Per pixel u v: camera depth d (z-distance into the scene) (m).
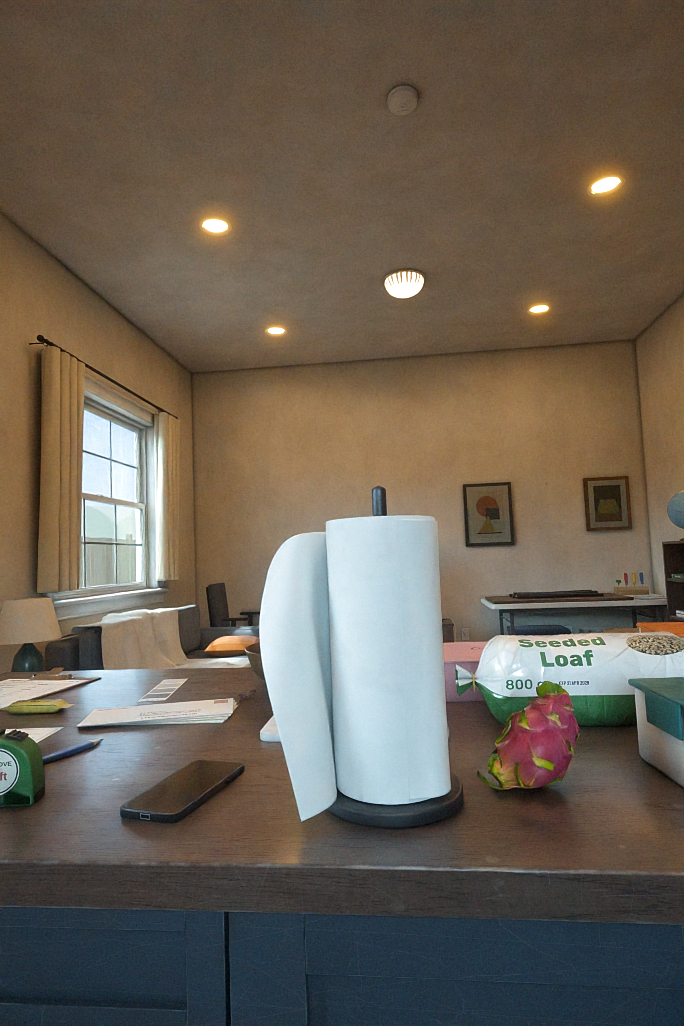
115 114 2.548
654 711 0.646
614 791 0.611
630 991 0.498
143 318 4.645
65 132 2.643
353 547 0.587
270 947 0.526
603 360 5.569
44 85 2.385
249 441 5.902
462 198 3.241
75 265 3.797
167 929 0.537
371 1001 0.521
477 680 0.881
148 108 2.522
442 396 5.716
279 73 2.367
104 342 4.263
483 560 5.569
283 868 0.490
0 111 2.511
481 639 5.523
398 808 0.556
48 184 2.993
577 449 5.541
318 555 0.651
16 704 1.036
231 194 3.127
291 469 5.835
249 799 0.626
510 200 3.278
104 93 2.435
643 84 2.500
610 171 3.064
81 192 3.065
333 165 2.928
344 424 5.806
